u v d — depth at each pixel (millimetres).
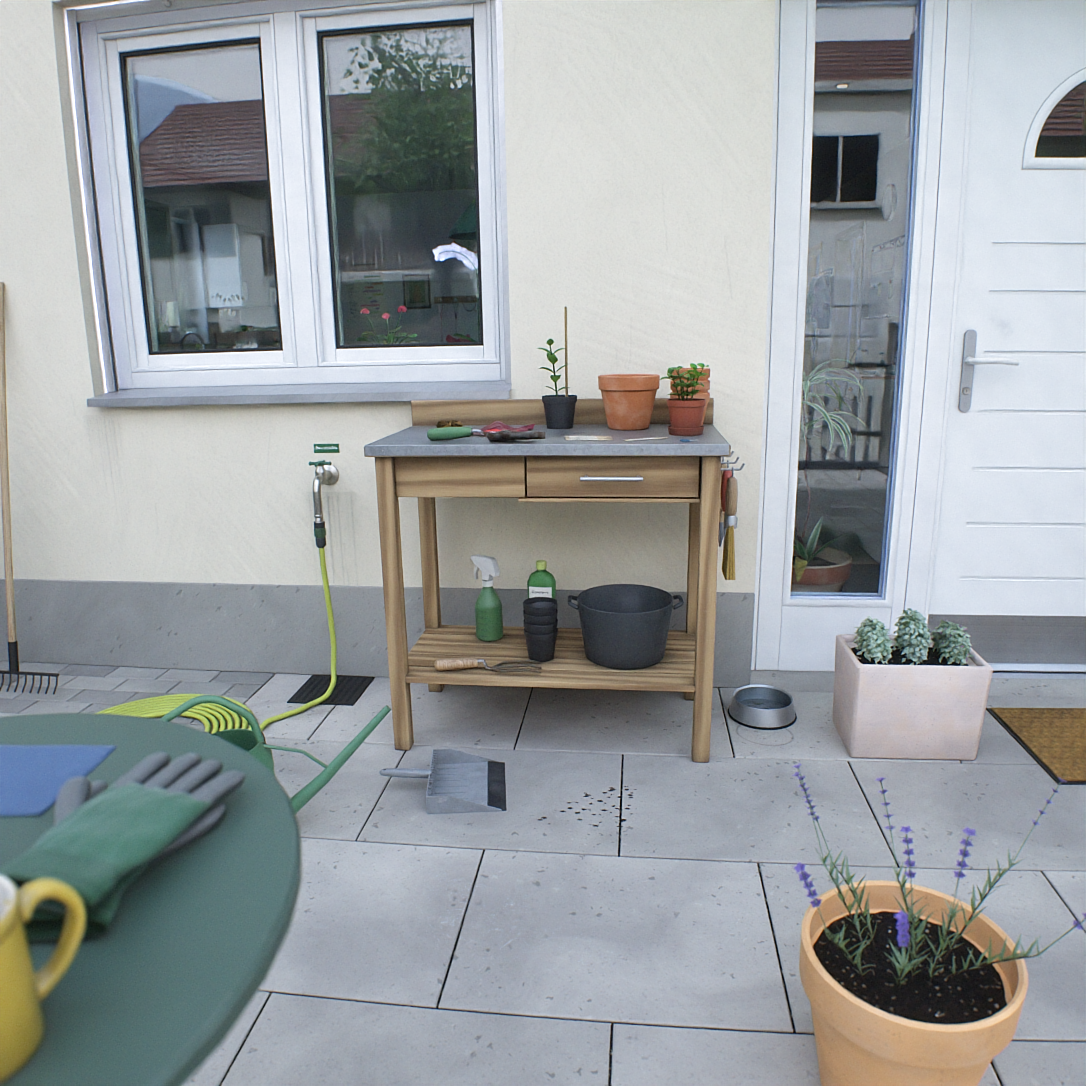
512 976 1425
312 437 2574
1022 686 2544
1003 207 2325
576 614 2600
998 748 2165
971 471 2520
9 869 536
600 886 1664
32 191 2486
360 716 2455
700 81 2193
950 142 2275
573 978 1418
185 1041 454
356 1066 1240
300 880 622
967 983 1079
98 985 495
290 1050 1269
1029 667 2638
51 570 2807
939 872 1668
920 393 2456
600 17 2182
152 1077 429
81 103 2471
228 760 778
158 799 640
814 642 2686
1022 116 2258
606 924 1553
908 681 2066
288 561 2688
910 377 2444
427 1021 1328
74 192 2495
